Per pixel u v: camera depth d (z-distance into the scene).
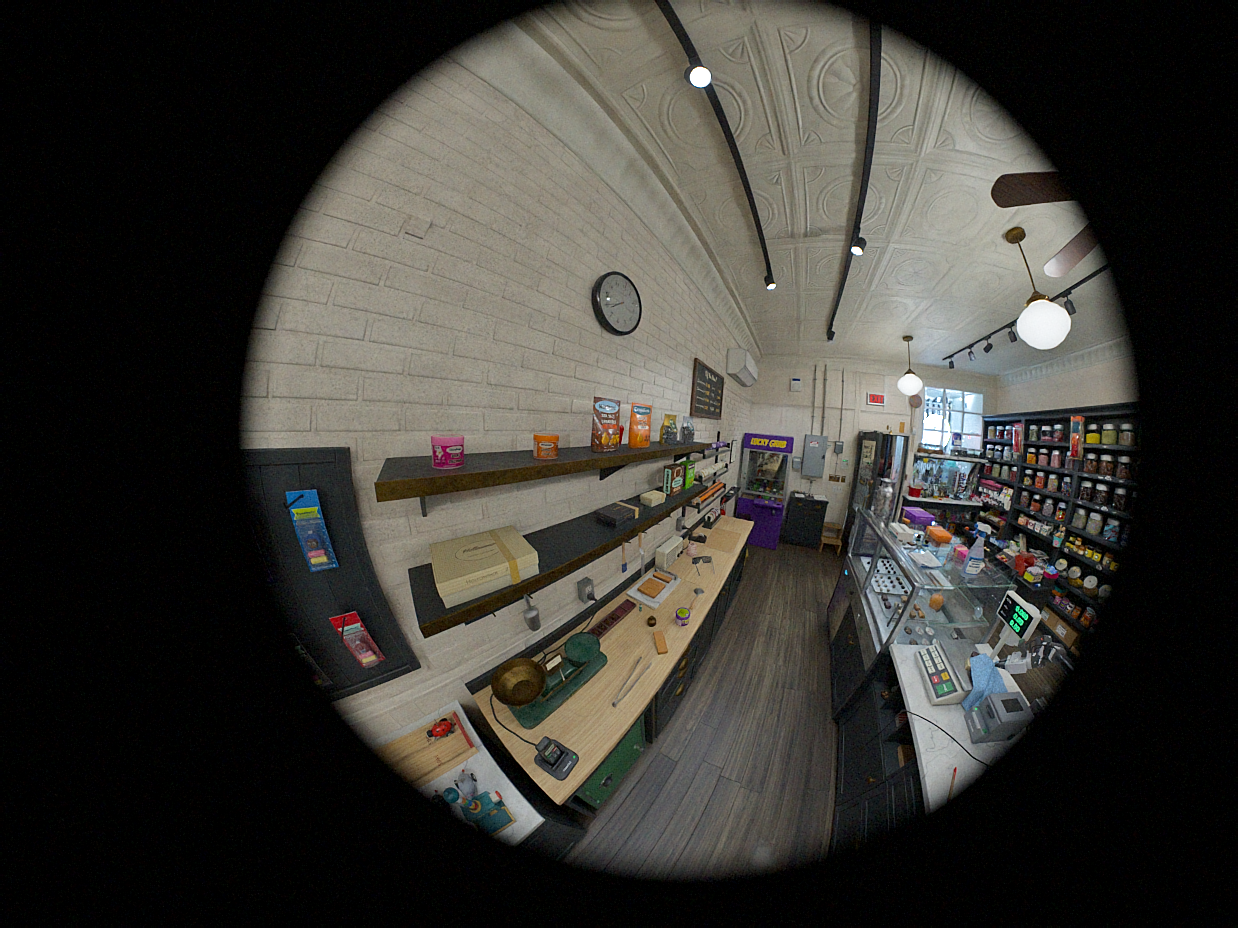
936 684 0.302
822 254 1.170
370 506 0.225
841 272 1.291
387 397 0.265
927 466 3.128
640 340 1.103
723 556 1.568
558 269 0.626
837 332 2.294
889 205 0.623
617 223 0.808
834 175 0.590
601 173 0.619
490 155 0.268
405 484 0.208
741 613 1.884
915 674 0.411
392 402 0.279
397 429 0.292
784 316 2.195
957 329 1.354
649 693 0.524
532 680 0.398
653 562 1.370
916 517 1.198
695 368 1.679
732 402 2.784
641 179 0.741
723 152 0.602
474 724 0.245
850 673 0.802
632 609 0.959
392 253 0.190
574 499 0.829
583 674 0.535
